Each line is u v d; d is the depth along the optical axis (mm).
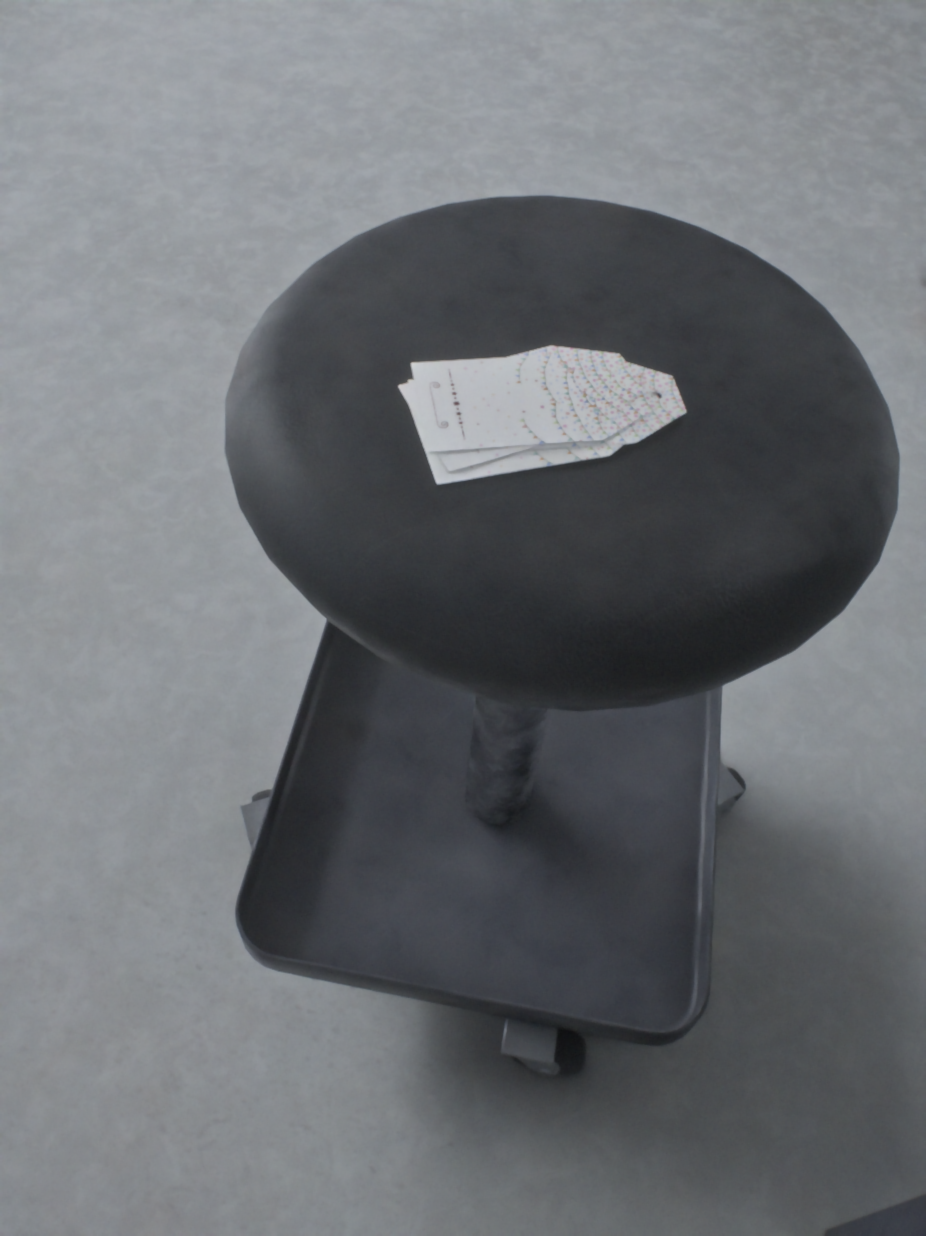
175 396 1276
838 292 1466
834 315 1435
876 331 1419
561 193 1573
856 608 1138
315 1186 787
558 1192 793
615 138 1672
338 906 829
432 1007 868
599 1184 798
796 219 1565
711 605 439
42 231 1454
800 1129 828
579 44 1847
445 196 1553
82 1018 849
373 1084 831
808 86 1801
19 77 1687
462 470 468
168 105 1661
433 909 832
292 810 875
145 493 1182
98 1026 846
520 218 586
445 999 777
